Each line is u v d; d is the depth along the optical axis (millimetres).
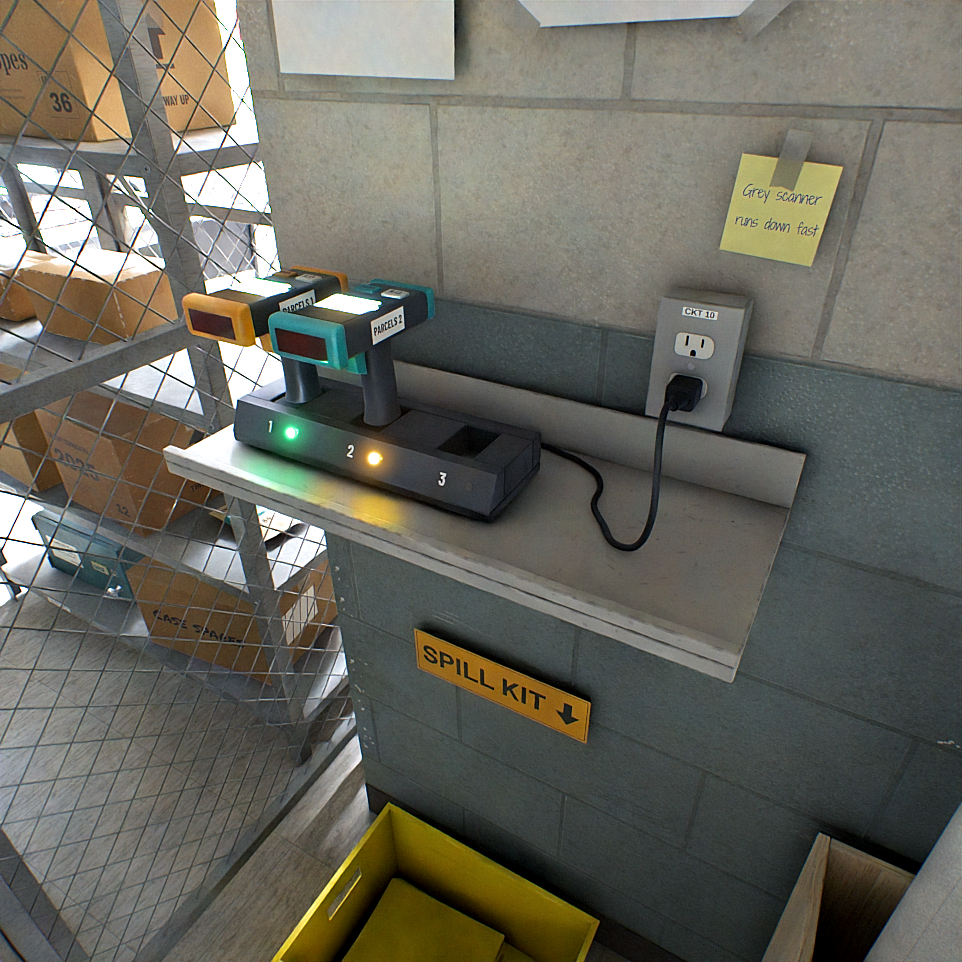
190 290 934
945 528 635
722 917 1085
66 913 1364
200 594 1616
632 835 1101
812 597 737
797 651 779
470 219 726
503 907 1269
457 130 687
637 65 581
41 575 2050
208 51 1206
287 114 778
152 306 1424
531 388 789
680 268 642
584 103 616
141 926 1343
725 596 569
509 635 1017
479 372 816
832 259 577
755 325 633
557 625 956
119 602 1948
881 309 576
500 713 1122
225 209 1594
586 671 971
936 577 660
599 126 619
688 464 706
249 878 1418
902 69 497
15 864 1026
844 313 592
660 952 1217
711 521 658
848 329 596
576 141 635
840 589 716
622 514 669
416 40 641
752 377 657
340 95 733
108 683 1855
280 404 769
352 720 1618
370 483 706
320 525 676
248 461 760
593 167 638
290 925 1342
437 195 732
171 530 1562
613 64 589
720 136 575
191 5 1158
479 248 737
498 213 707
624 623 536
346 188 786
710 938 1128
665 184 614
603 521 648
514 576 573
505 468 648
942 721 730
